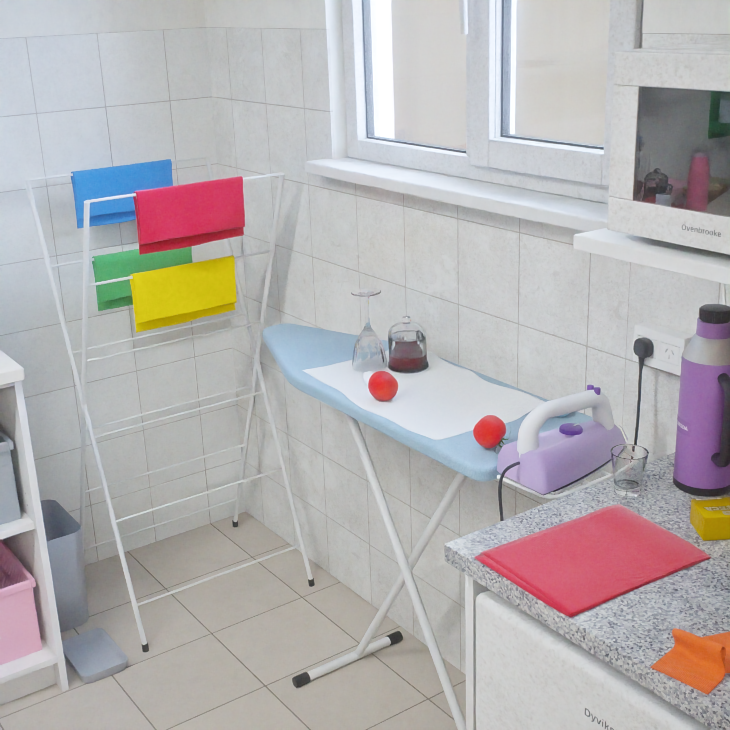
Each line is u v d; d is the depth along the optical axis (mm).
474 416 2110
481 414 2118
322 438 3100
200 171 3233
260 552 3393
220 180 2692
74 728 2612
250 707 2661
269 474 3445
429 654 2843
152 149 3126
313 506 3242
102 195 2959
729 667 1280
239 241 3253
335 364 2432
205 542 3469
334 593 3147
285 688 2728
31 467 2540
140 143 3100
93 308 3147
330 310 2902
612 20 1916
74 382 3173
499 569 1509
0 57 2815
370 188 2616
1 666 2683
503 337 2326
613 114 1454
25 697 2735
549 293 2175
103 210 2971
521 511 2411
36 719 2650
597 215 1959
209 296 2847
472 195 2201
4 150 2882
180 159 3185
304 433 3184
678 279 1895
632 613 1401
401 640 2903
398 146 2560
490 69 2212
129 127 3068
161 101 3104
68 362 3146
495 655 1556
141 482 3395
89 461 3269
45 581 2640
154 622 3038
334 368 2406
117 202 2992
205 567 3318
